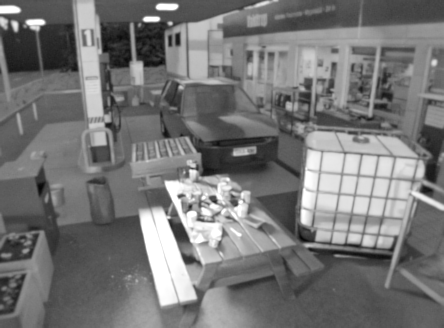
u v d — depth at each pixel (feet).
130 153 22.134
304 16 25.180
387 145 10.635
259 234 8.069
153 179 13.050
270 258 8.165
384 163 9.544
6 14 21.649
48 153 22.330
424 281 8.509
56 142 25.106
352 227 10.504
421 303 8.626
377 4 17.896
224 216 8.955
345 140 11.161
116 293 9.261
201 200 9.893
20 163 10.622
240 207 8.823
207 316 8.485
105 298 9.042
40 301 8.106
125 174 18.393
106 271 10.219
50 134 27.689
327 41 22.950
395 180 9.591
